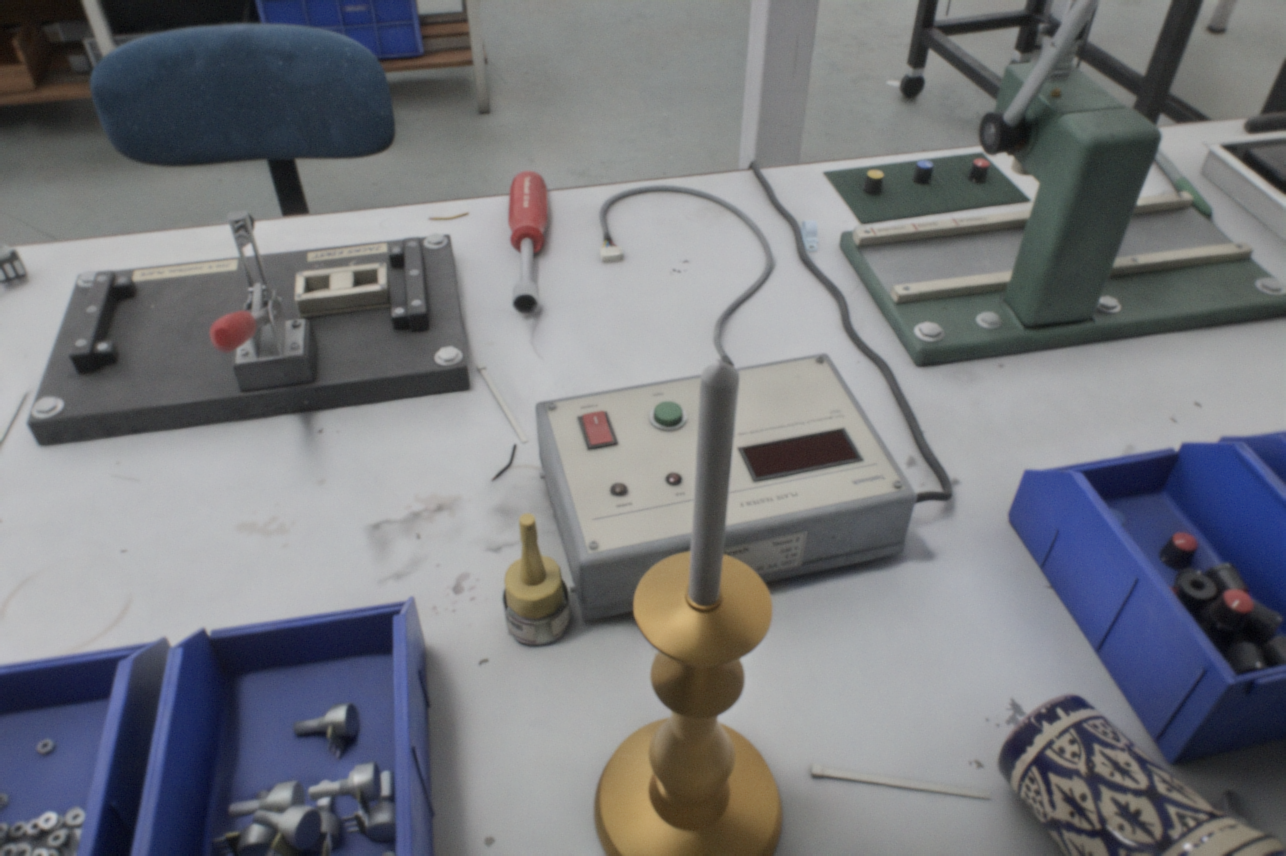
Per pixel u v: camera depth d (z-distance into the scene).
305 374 0.656
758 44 1.888
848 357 0.718
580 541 0.520
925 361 0.705
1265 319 0.752
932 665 0.530
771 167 0.919
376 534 0.596
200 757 0.463
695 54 3.111
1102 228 0.663
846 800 0.475
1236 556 0.562
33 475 0.631
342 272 0.727
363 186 2.519
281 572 0.575
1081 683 0.522
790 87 1.926
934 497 0.589
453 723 0.504
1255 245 0.825
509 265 0.802
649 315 0.754
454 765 0.488
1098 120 0.631
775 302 0.766
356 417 0.671
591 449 0.570
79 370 0.668
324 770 0.480
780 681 0.522
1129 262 0.763
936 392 0.690
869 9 3.383
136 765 0.434
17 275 0.778
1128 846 0.401
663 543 0.520
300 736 0.494
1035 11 2.810
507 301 0.767
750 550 0.538
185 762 0.443
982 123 0.689
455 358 0.679
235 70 1.322
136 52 1.291
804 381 0.614
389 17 2.659
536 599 0.513
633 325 0.745
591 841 0.460
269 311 0.629
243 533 0.596
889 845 0.459
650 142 2.691
